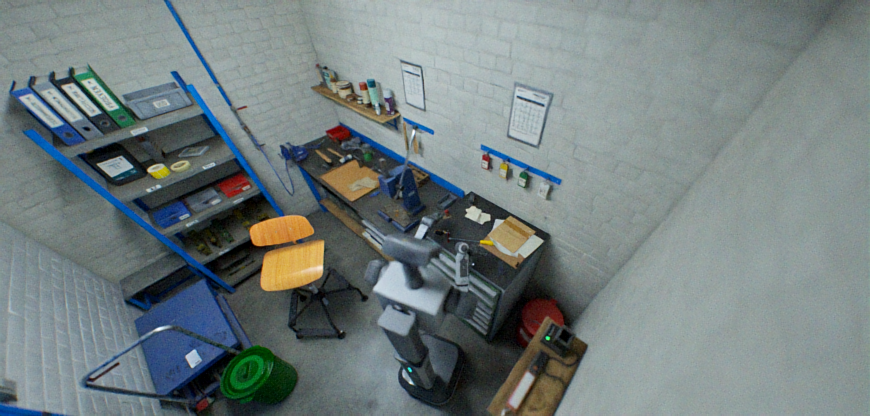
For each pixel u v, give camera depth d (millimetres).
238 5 1858
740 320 354
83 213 1732
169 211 1894
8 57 1226
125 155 1604
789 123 539
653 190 1187
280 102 2390
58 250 1708
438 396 1742
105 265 1951
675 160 1058
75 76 1243
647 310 727
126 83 1621
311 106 2621
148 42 1609
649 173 1155
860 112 343
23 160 1423
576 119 1231
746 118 846
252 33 1998
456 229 1780
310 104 2606
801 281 294
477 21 1262
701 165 1009
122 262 2029
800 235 333
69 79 1232
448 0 1293
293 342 2177
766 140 614
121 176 1634
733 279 429
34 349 1135
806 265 297
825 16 628
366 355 2127
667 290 675
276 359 1790
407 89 1875
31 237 1579
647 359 556
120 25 1487
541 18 1077
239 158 1985
